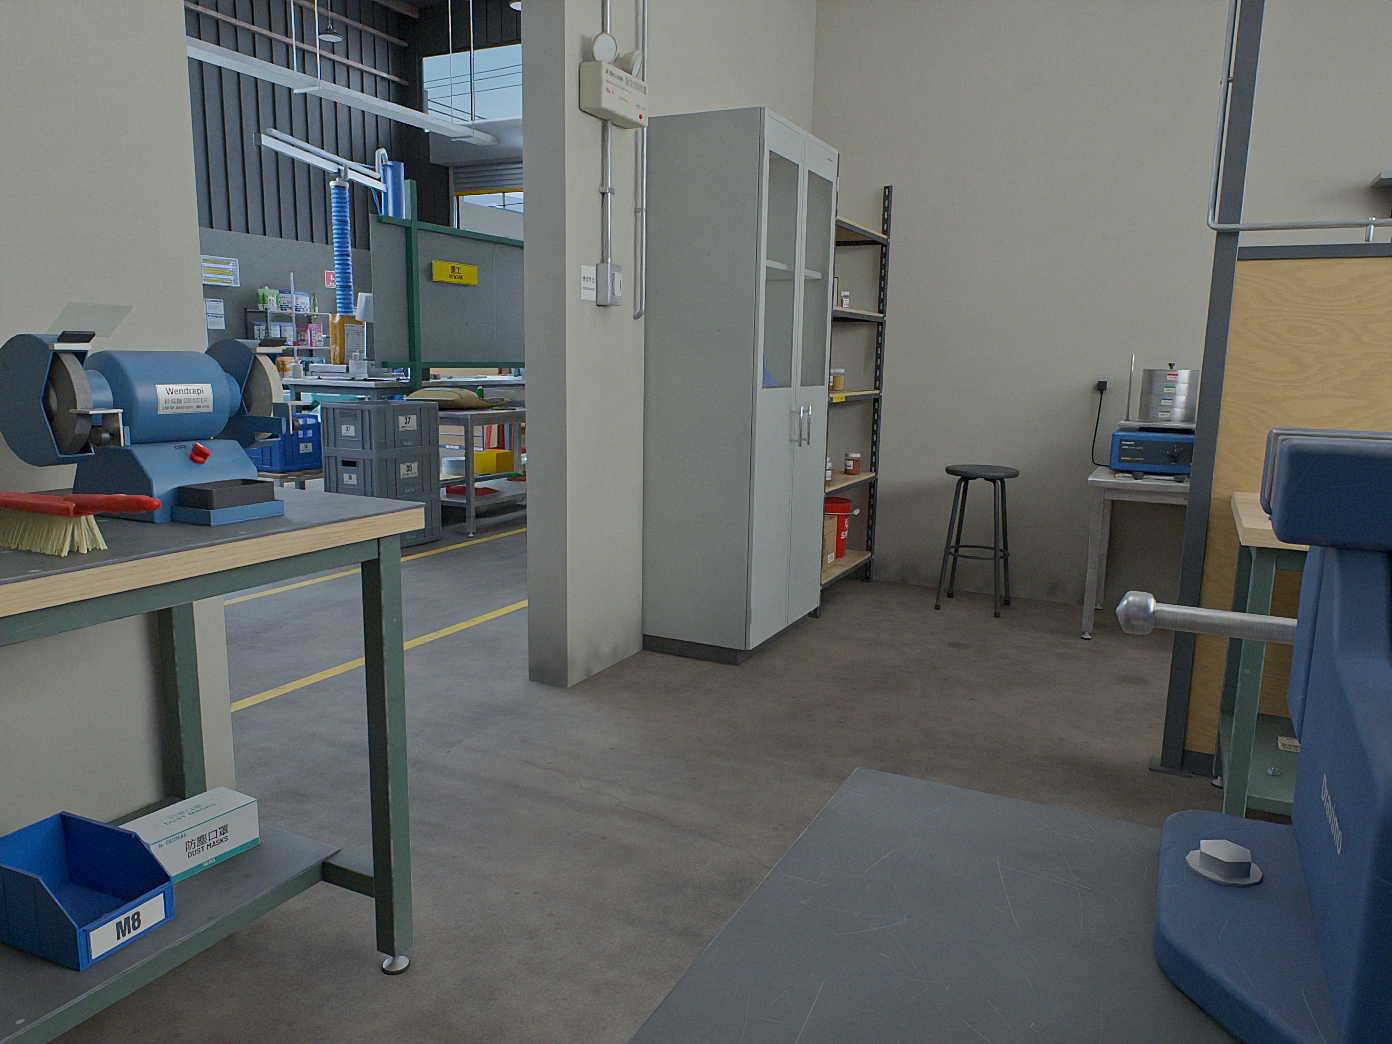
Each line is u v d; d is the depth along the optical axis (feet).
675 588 11.187
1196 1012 0.964
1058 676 10.859
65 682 5.496
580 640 10.298
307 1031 4.980
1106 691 10.395
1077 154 13.266
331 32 37.317
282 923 5.908
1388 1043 0.793
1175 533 13.419
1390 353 7.319
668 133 10.409
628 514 10.951
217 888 5.219
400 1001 5.223
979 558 13.297
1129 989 0.998
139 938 4.766
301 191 41.877
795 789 7.884
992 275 13.973
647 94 9.952
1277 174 12.306
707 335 10.553
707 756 8.497
